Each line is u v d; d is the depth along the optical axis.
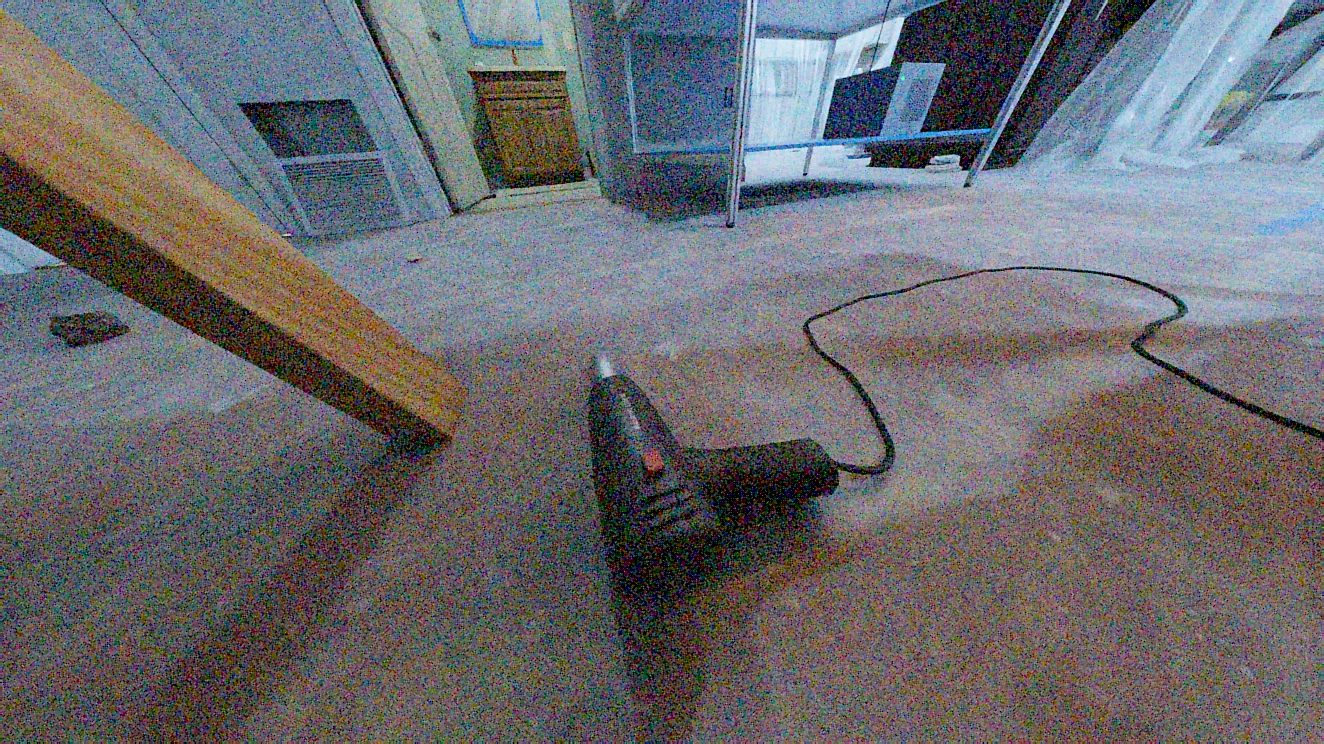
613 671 0.160
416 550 0.218
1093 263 0.562
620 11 1.263
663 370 0.376
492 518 0.234
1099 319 0.407
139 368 0.464
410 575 0.205
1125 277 0.499
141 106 1.059
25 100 0.140
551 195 2.110
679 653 0.165
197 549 0.227
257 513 0.249
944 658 0.156
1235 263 0.525
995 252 0.642
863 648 0.162
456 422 0.320
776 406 0.313
